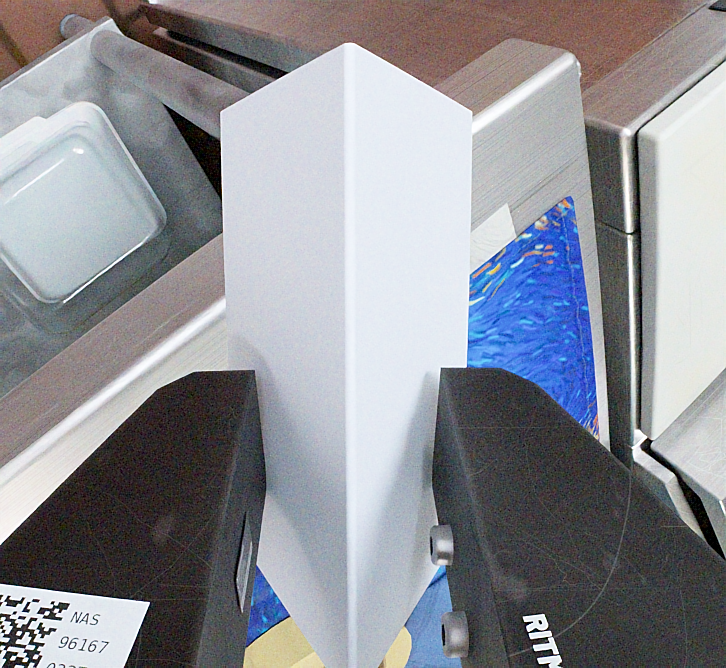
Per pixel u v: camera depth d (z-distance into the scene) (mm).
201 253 211
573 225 267
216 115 426
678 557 68
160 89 516
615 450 462
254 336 110
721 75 258
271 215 97
